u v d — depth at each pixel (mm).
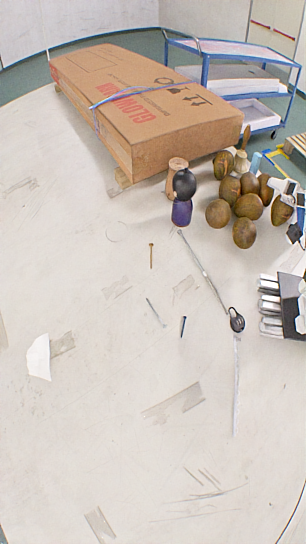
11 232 654
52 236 640
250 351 477
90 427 409
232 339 493
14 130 1013
